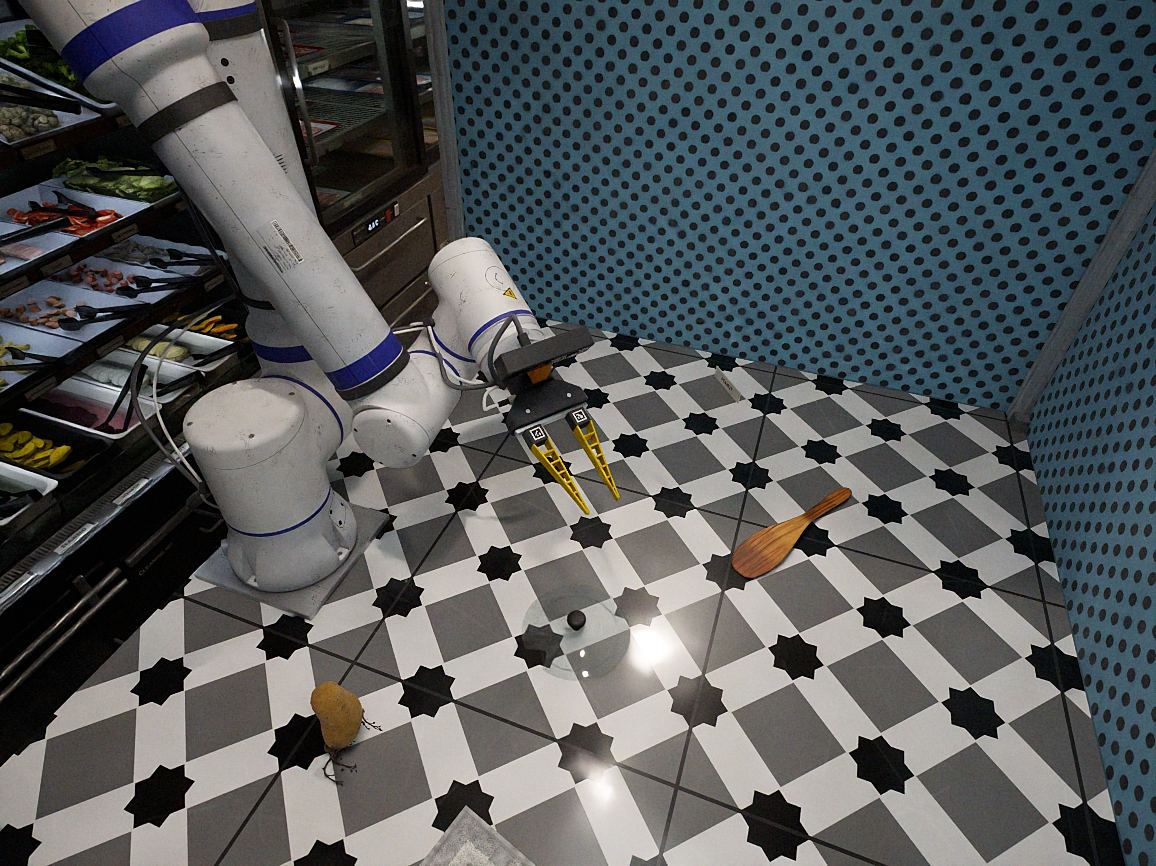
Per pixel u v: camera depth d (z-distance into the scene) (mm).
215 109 657
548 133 1370
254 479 895
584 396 866
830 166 1219
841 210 1259
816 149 1210
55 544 1784
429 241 2861
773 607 1019
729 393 1429
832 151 1203
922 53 1070
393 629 986
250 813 794
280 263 719
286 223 711
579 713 890
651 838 776
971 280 1252
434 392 867
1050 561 1089
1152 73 987
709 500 1190
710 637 978
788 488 1214
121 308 1841
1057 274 1194
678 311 1515
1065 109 1049
